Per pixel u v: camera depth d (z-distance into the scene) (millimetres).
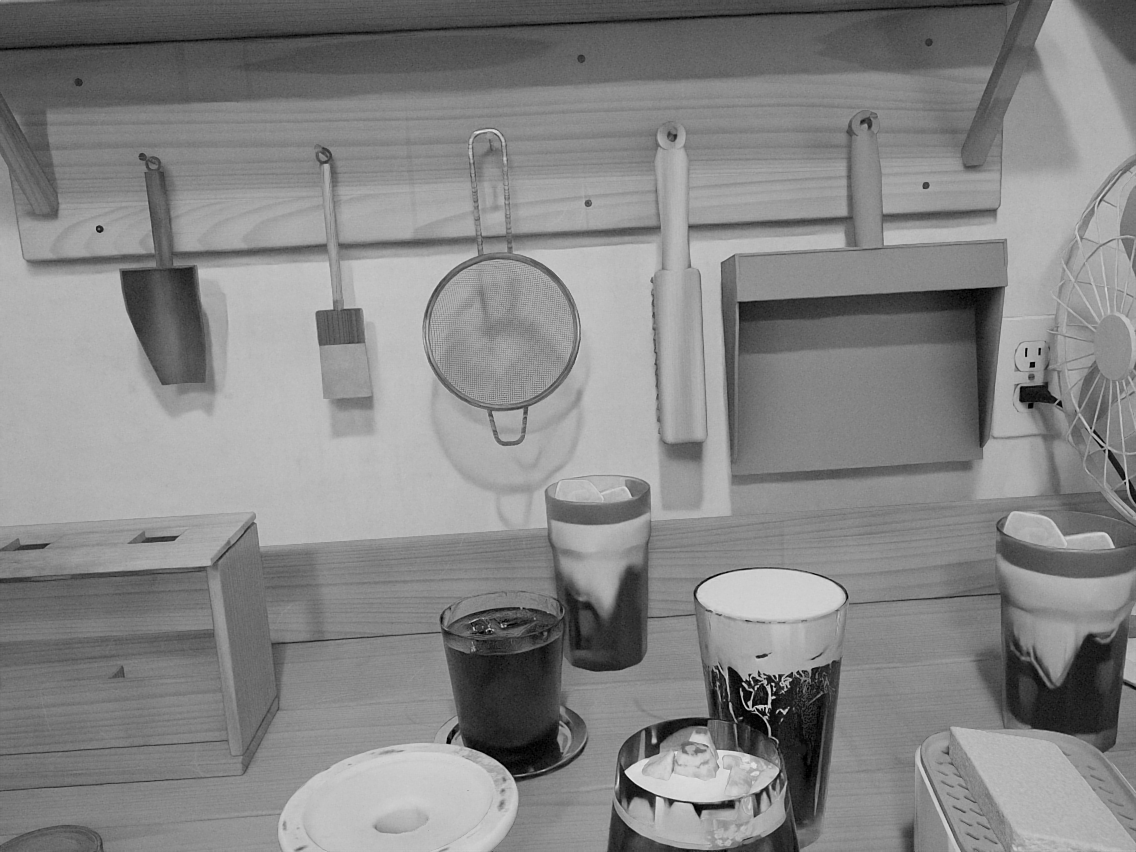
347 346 866
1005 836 450
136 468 924
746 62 862
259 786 685
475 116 859
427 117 857
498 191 872
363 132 857
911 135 881
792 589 586
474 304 910
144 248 867
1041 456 966
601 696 788
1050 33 888
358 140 858
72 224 860
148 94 842
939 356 904
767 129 874
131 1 695
